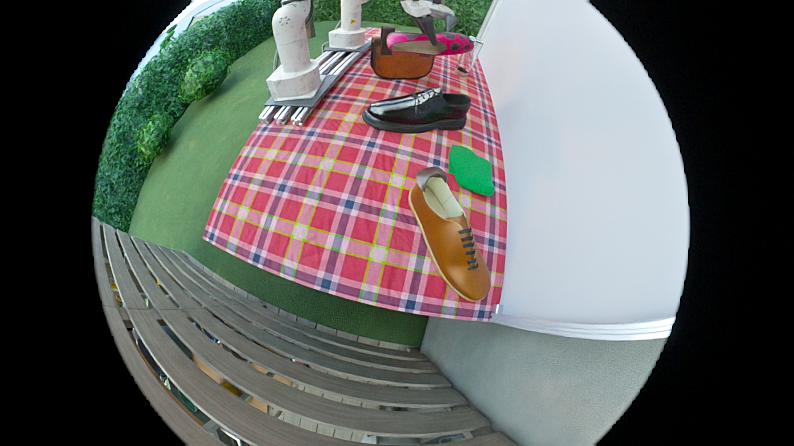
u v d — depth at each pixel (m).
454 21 0.297
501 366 0.339
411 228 0.375
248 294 0.877
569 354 0.174
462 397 0.385
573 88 0.170
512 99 0.421
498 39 0.464
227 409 0.111
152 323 0.121
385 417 0.272
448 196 0.348
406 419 0.271
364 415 0.266
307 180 0.376
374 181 0.394
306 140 0.405
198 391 0.096
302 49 0.281
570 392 0.116
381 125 0.418
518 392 0.236
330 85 0.432
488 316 0.342
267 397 0.210
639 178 0.070
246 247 0.319
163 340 0.120
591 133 0.155
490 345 0.425
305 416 0.205
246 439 0.074
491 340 0.431
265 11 1.214
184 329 0.221
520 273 0.317
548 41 0.183
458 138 0.465
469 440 0.177
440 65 0.603
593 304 0.129
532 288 0.270
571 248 0.201
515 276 0.330
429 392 0.420
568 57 0.145
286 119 0.407
